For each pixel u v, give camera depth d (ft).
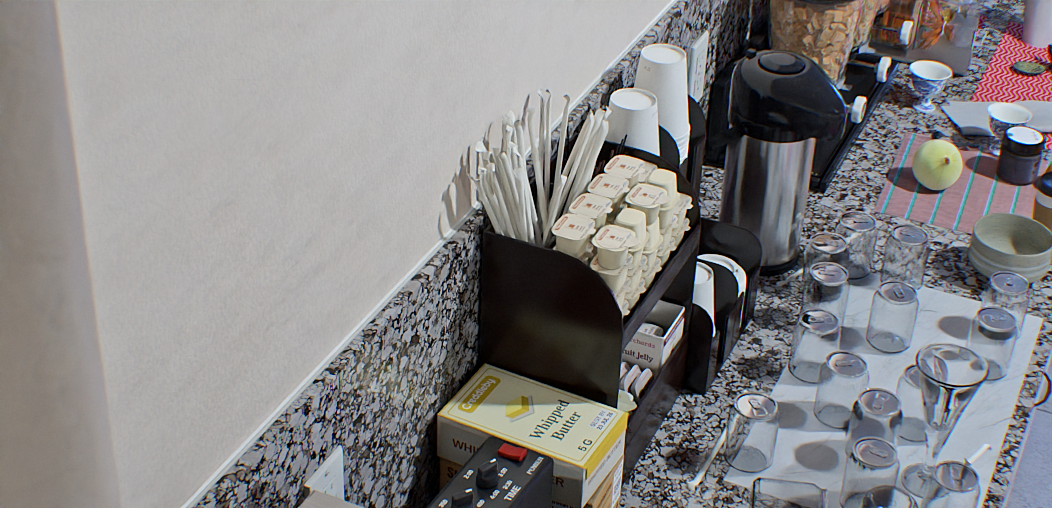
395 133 5.370
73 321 0.669
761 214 7.837
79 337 0.678
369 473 5.747
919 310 7.817
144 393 4.341
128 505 4.412
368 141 5.199
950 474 6.336
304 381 5.209
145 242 4.158
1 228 0.623
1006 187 8.861
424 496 6.311
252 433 4.976
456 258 5.982
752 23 9.193
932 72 9.603
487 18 5.830
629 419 6.503
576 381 6.269
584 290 6.035
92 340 0.699
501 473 5.712
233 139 4.429
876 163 9.034
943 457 6.886
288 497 5.186
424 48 5.406
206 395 4.655
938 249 8.298
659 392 6.824
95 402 0.708
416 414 6.015
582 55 6.869
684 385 7.213
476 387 6.278
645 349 6.814
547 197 6.443
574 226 6.039
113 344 4.142
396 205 5.524
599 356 6.159
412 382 5.898
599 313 6.058
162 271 4.269
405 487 6.102
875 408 6.675
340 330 5.370
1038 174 8.999
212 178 4.380
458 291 6.085
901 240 7.783
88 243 3.928
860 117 8.663
